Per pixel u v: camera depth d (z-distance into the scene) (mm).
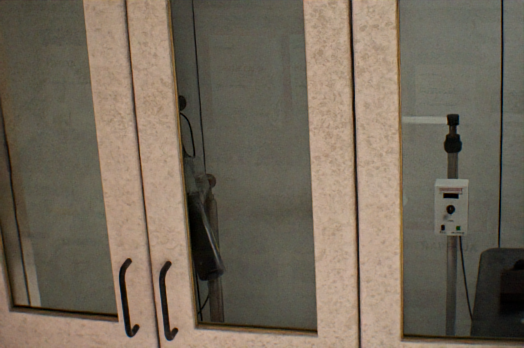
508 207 1581
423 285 1544
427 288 1544
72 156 1484
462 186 1343
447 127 1479
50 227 1531
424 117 1482
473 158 1429
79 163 1481
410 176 1385
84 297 1520
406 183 1364
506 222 1533
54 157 1489
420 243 1526
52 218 1621
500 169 1387
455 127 1477
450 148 1469
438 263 1528
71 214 1610
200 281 1469
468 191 1343
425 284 1543
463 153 1449
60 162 1489
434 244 1521
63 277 1630
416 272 1541
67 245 1515
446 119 1476
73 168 1487
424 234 1520
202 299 1477
